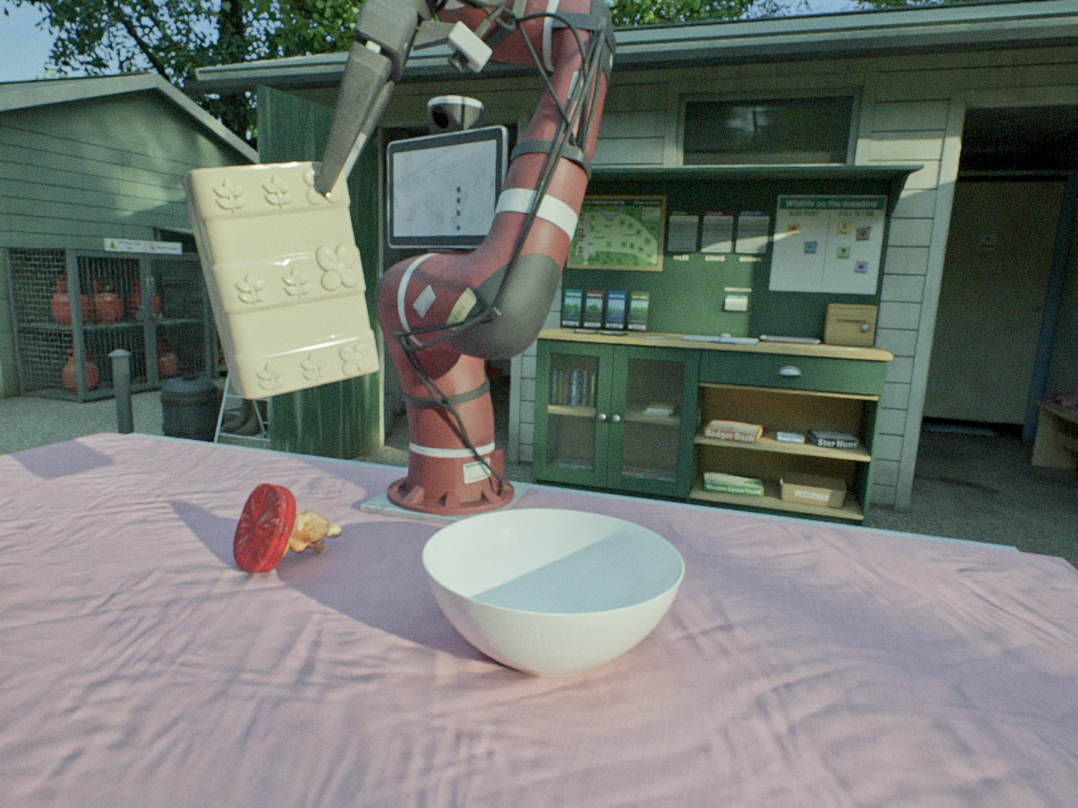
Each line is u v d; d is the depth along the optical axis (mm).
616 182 3783
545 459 3722
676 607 798
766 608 804
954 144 3320
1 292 5679
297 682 628
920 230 3431
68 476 1198
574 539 812
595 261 3883
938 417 6278
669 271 3776
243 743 545
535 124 889
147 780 503
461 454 1062
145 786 497
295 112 3575
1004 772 543
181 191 7312
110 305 6002
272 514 826
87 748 534
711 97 3648
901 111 3373
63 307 5583
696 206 3676
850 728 591
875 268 3459
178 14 11374
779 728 587
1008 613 813
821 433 3503
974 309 5494
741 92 3600
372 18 530
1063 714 621
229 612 750
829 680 661
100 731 553
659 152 3750
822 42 3066
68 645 675
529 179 867
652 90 3708
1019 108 4676
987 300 5456
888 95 3376
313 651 680
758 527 1069
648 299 3829
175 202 7272
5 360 5759
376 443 4520
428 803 491
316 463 1332
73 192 6187
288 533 831
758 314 3671
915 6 4869
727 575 890
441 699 611
